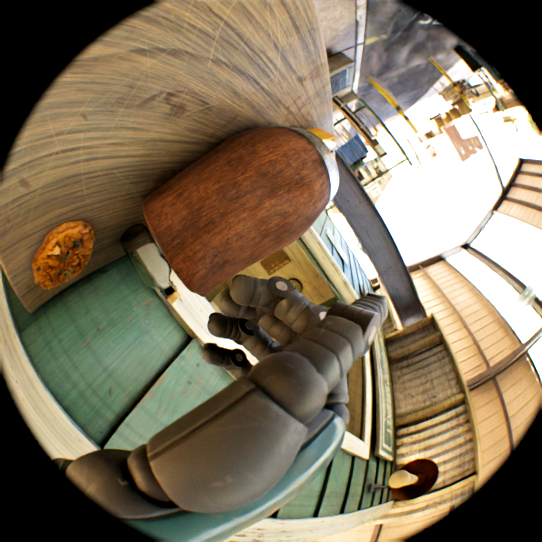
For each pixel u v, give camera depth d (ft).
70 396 0.230
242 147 0.414
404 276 4.740
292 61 0.282
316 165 0.486
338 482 0.806
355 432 1.534
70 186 0.185
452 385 2.423
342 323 0.188
